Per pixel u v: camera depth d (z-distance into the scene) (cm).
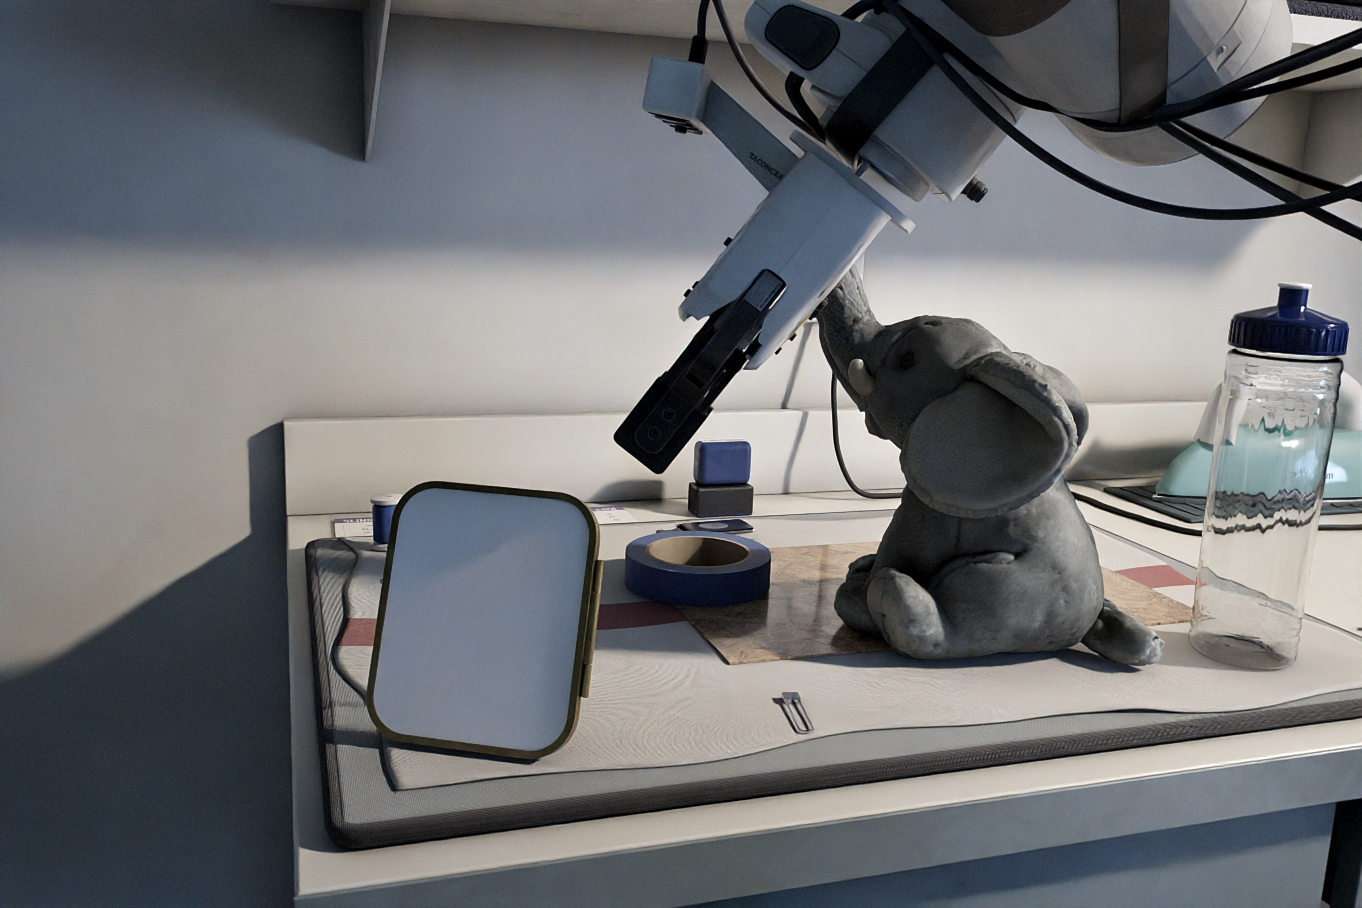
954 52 51.1
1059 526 76.5
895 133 53.2
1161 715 71.6
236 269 107.9
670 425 59.1
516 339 117.3
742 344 57.1
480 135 112.3
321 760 62.8
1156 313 141.0
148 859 116.2
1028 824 64.2
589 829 58.5
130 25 101.3
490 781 60.4
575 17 105.3
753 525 109.8
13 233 101.7
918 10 52.8
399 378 114.5
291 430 110.2
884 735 67.4
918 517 78.4
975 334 78.2
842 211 53.9
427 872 54.2
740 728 67.2
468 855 55.8
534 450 118.0
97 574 109.4
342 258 110.6
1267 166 44.9
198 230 106.2
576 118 114.8
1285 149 142.1
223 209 106.5
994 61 52.2
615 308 119.9
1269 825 72.2
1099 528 114.4
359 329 112.4
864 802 62.2
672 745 64.8
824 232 54.0
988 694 73.4
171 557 111.1
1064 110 48.5
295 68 106.0
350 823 55.9
